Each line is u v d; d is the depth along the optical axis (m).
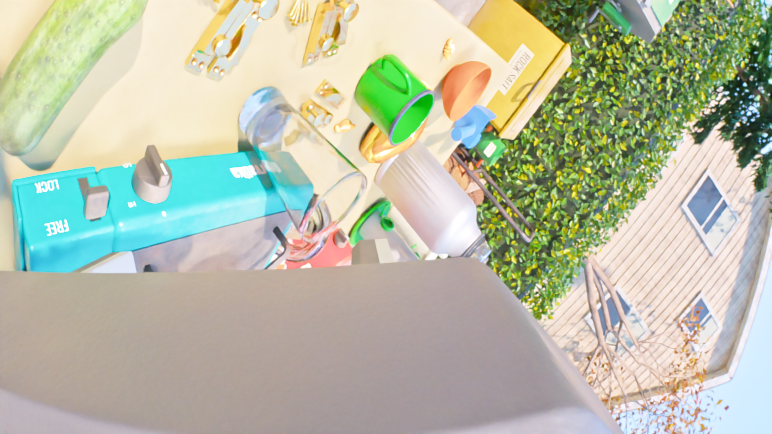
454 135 0.841
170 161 0.337
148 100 0.292
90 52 0.173
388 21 0.481
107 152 0.287
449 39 0.633
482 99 1.022
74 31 0.158
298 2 0.346
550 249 2.948
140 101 0.285
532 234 2.601
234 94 0.375
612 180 2.592
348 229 0.946
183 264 0.359
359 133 0.646
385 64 0.508
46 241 0.200
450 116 0.764
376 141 0.643
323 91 0.482
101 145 0.277
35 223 0.199
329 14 0.372
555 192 2.882
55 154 0.238
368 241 0.100
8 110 0.147
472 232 0.775
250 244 0.443
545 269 3.006
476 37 0.720
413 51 0.583
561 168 2.838
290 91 0.441
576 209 2.815
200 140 0.380
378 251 0.089
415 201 0.780
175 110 0.326
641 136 2.493
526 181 2.985
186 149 0.372
